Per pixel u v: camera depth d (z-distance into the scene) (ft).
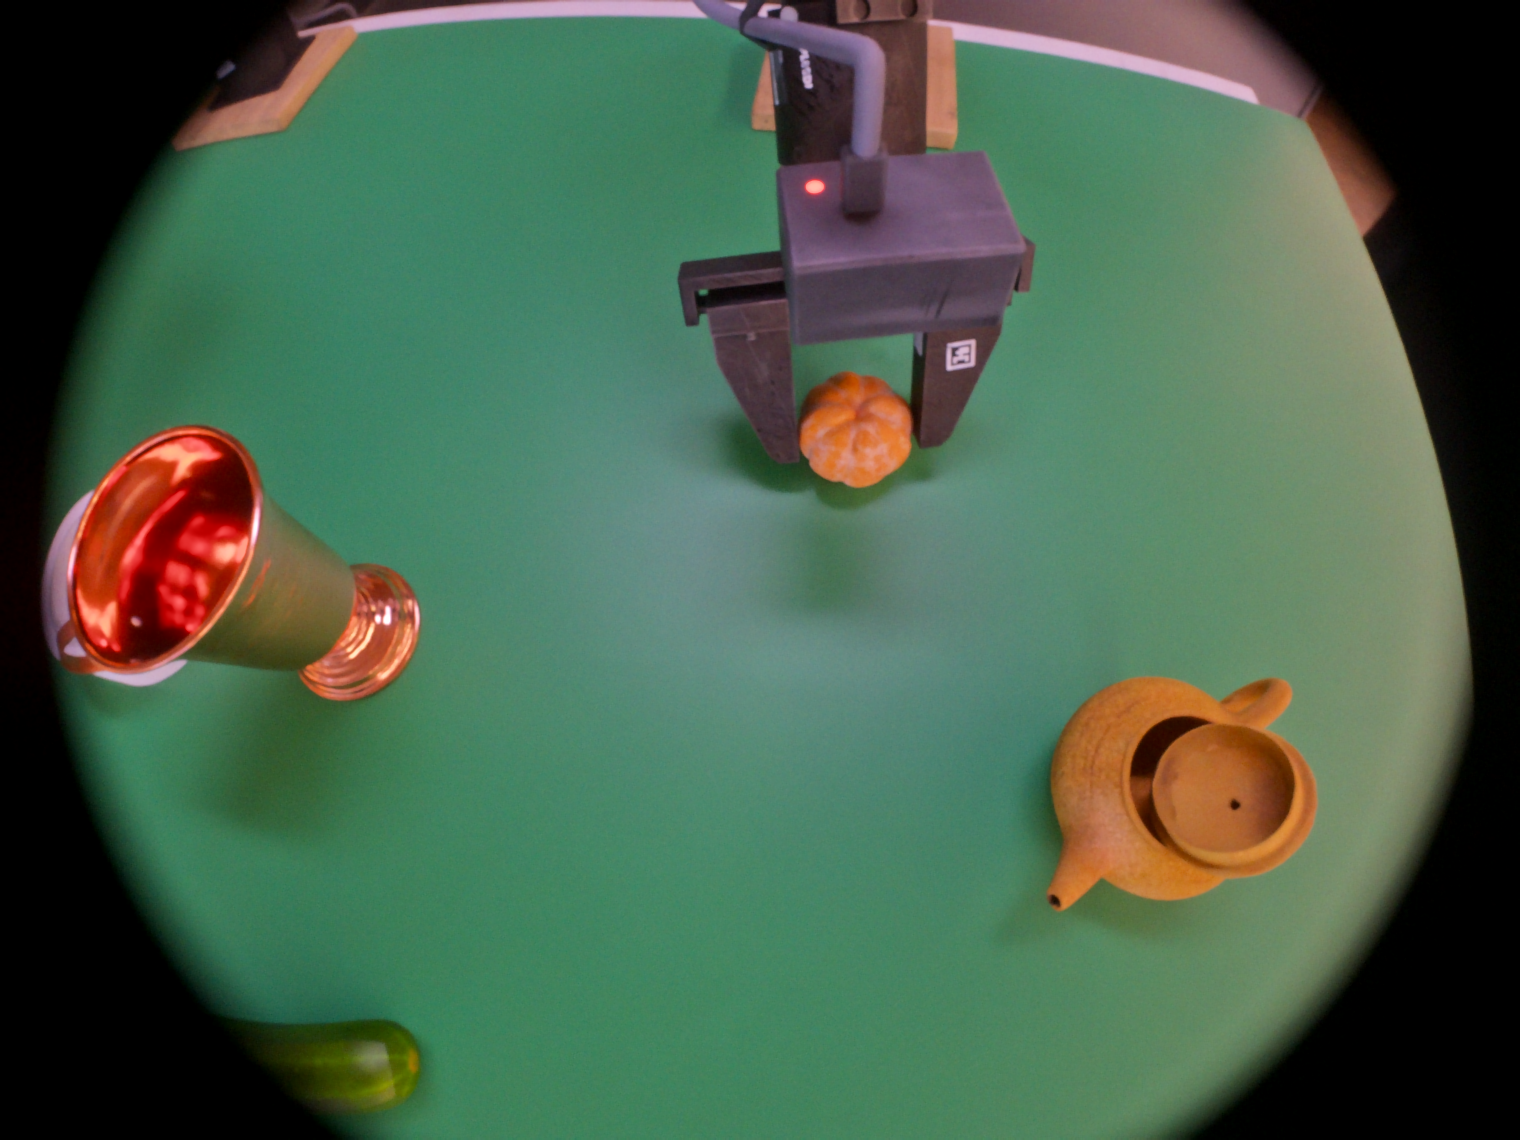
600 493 1.097
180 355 1.224
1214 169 1.406
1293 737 0.942
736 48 1.548
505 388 1.174
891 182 0.586
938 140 1.380
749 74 1.505
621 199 1.345
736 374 0.932
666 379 1.178
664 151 1.400
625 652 1.000
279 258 1.312
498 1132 0.759
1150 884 0.729
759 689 0.979
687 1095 0.784
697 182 1.361
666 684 0.982
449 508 1.088
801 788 0.928
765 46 0.723
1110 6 2.858
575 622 1.017
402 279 1.276
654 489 1.099
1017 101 1.475
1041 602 1.025
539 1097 0.779
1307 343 1.219
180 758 0.932
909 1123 0.768
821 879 0.885
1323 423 1.149
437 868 0.886
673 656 0.997
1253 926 0.844
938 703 0.970
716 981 0.838
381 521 1.081
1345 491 1.097
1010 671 0.987
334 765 0.936
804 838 0.904
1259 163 1.425
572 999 0.827
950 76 1.428
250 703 0.968
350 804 0.916
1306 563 1.046
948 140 1.375
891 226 0.562
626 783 0.931
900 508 1.085
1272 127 1.490
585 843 0.902
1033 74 1.520
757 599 1.029
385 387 1.179
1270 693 0.771
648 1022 0.818
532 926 0.861
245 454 0.646
